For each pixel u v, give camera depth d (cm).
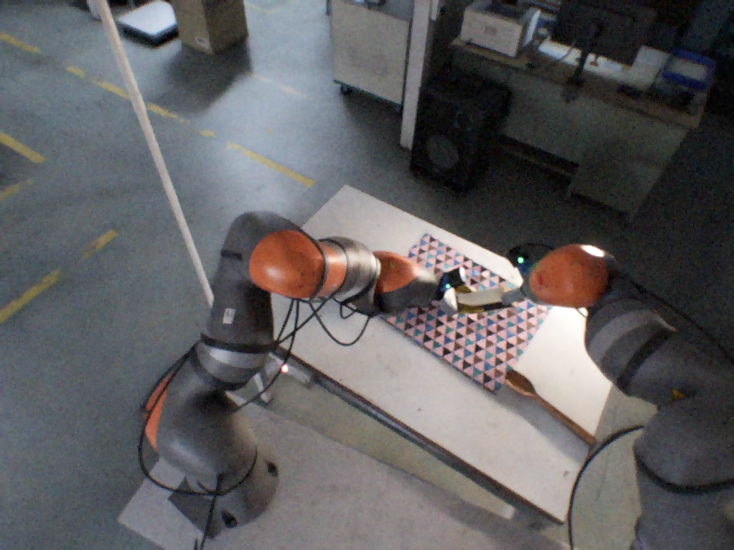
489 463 132.4
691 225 304.8
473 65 286.3
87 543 180.8
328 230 184.9
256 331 91.3
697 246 293.4
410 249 180.0
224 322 90.4
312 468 132.2
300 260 84.3
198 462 92.8
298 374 152.9
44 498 189.9
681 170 339.9
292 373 154.3
